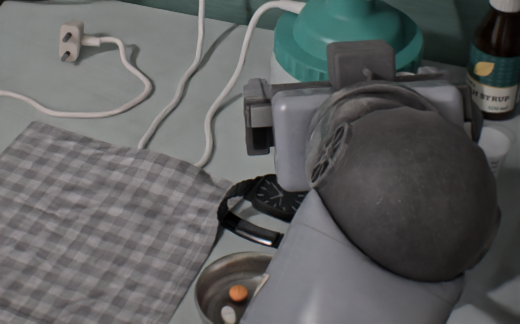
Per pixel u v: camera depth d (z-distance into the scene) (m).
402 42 0.932
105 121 1.014
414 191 0.458
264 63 1.089
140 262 0.869
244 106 0.644
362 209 0.464
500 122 1.016
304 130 0.593
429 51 1.109
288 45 0.933
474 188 0.466
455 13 1.079
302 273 0.461
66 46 1.082
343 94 0.563
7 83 1.061
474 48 0.993
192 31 1.134
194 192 0.935
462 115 0.594
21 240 0.888
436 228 0.458
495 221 0.482
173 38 1.124
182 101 1.039
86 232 0.896
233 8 1.158
